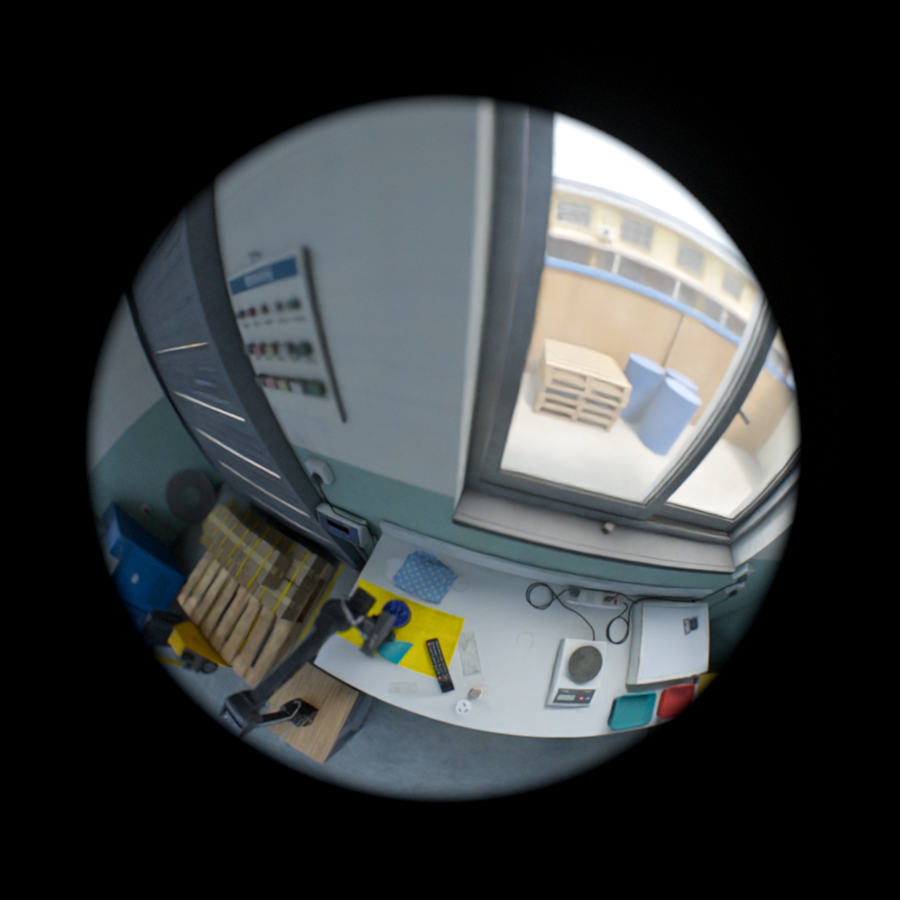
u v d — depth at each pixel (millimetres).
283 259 286
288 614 1059
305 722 421
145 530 1012
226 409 725
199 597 1020
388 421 511
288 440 754
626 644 562
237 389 514
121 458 812
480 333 394
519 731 396
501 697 500
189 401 891
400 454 577
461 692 520
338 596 1297
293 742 352
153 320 543
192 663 595
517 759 575
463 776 506
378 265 287
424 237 244
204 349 517
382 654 581
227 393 634
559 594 716
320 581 1430
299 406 565
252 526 1396
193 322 462
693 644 415
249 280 328
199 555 1377
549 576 756
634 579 651
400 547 910
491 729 413
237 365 492
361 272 301
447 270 270
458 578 824
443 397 421
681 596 619
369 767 521
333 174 183
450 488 603
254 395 577
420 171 174
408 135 132
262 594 1064
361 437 585
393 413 490
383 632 464
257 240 277
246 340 456
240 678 778
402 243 256
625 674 473
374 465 653
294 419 645
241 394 532
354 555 1441
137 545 713
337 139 133
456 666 589
